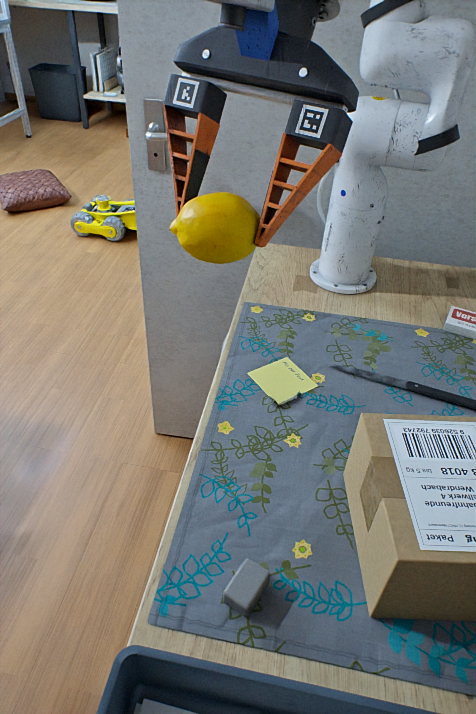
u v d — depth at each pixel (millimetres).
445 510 466
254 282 960
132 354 2110
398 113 762
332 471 632
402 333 854
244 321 863
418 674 464
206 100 376
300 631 488
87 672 1220
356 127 779
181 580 520
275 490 607
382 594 467
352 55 982
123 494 1598
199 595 510
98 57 4038
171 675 427
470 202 1123
